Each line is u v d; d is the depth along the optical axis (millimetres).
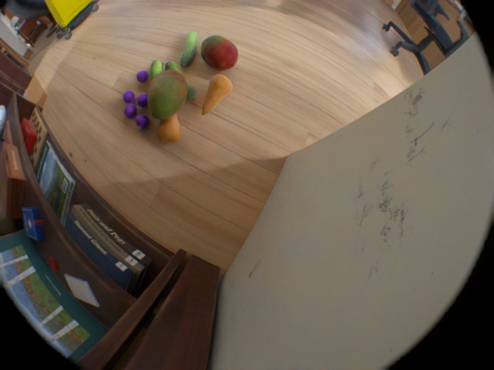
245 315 137
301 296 94
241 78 480
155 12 581
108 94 468
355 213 101
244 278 230
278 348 56
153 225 380
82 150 420
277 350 54
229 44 401
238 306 171
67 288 100
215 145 432
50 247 118
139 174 410
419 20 514
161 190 403
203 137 436
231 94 466
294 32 545
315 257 116
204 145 432
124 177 406
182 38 523
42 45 669
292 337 59
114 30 562
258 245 275
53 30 654
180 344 84
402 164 71
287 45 523
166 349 67
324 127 451
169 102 337
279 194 332
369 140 123
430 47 479
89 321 74
